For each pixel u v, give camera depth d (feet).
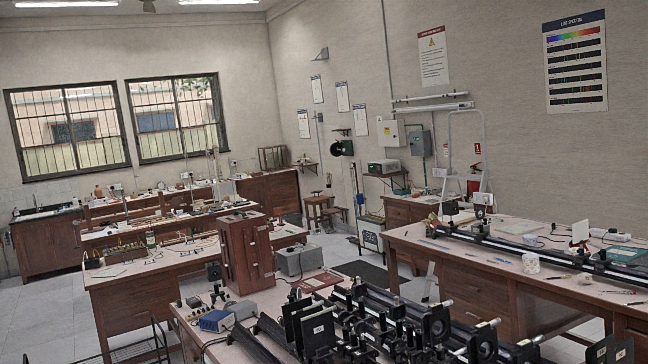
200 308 8.374
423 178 17.835
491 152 14.731
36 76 22.924
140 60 24.954
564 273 8.021
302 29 24.161
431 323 5.049
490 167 14.873
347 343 5.906
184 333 8.626
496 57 13.932
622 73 10.919
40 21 22.831
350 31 20.380
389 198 17.046
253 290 8.838
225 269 9.190
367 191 21.453
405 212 16.502
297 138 26.997
